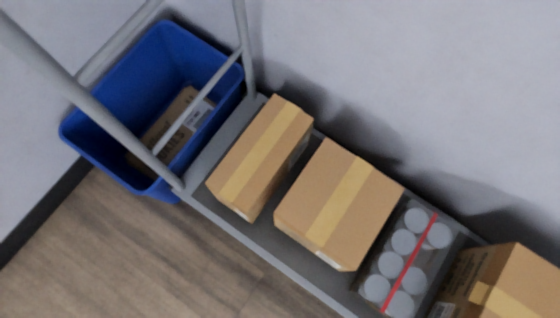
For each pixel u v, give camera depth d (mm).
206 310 1206
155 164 832
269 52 1041
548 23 501
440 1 572
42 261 1236
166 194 1134
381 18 676
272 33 947
